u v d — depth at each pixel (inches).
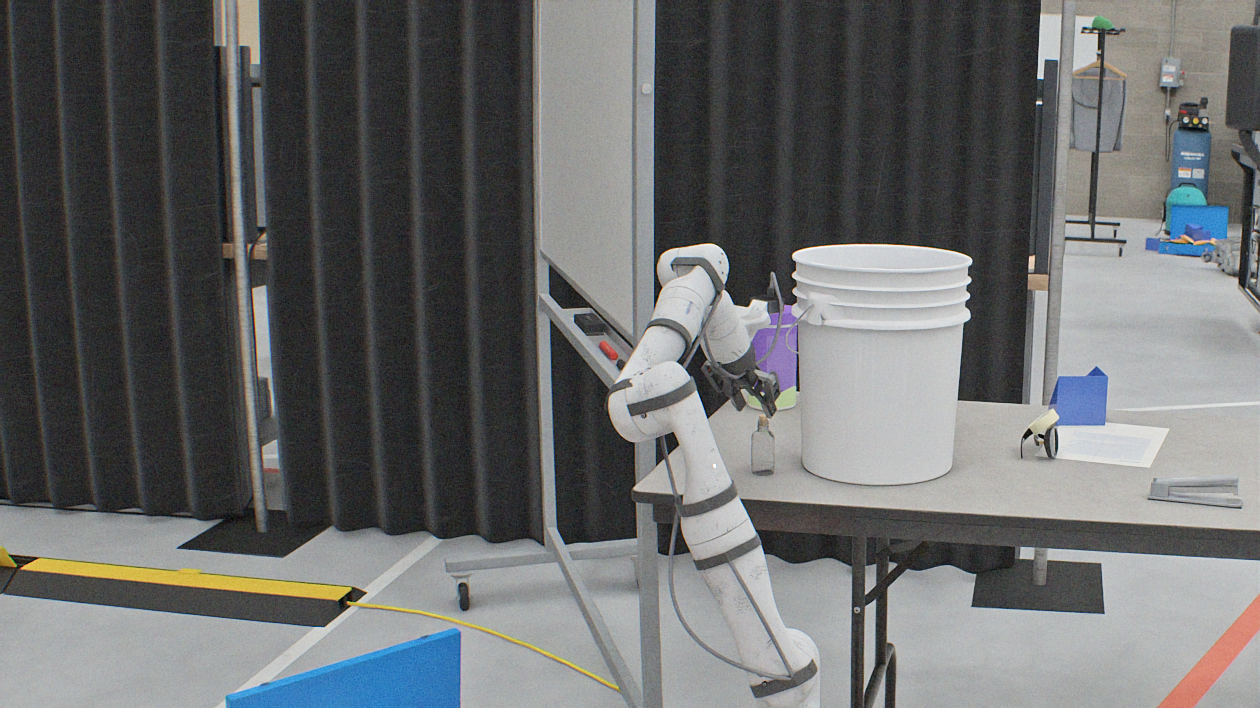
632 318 98.31
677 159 149.17
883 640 113.89
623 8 96.13
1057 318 151.82
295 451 158.30
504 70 148.68
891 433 93.28
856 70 146.48
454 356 156.32
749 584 76.03
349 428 158.02
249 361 156.26
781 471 96.41
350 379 157.02
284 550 155.91
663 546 158.98
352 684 96.91
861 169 148.24
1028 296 160.32
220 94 155.17
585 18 109.90
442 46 147.76
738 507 76.17
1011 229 151.07
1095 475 98.89
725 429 106.29
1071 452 104.32
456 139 151.06
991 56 145.15
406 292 155.25
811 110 147.40
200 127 151.30
